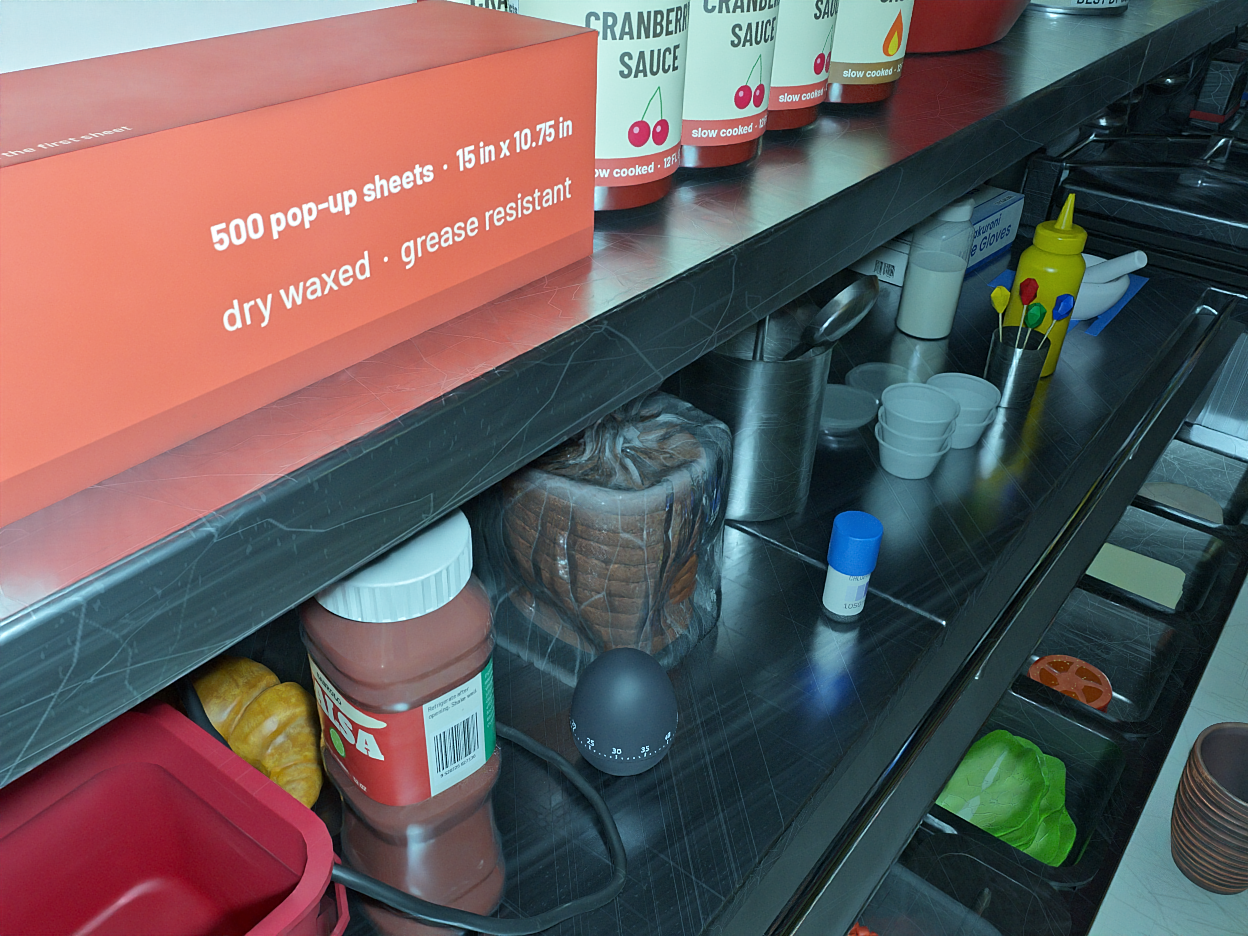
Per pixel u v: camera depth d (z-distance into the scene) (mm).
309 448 245
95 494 227
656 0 336
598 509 581
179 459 240
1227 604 995
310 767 556
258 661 652
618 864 532
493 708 446
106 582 206
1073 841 805
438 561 389
